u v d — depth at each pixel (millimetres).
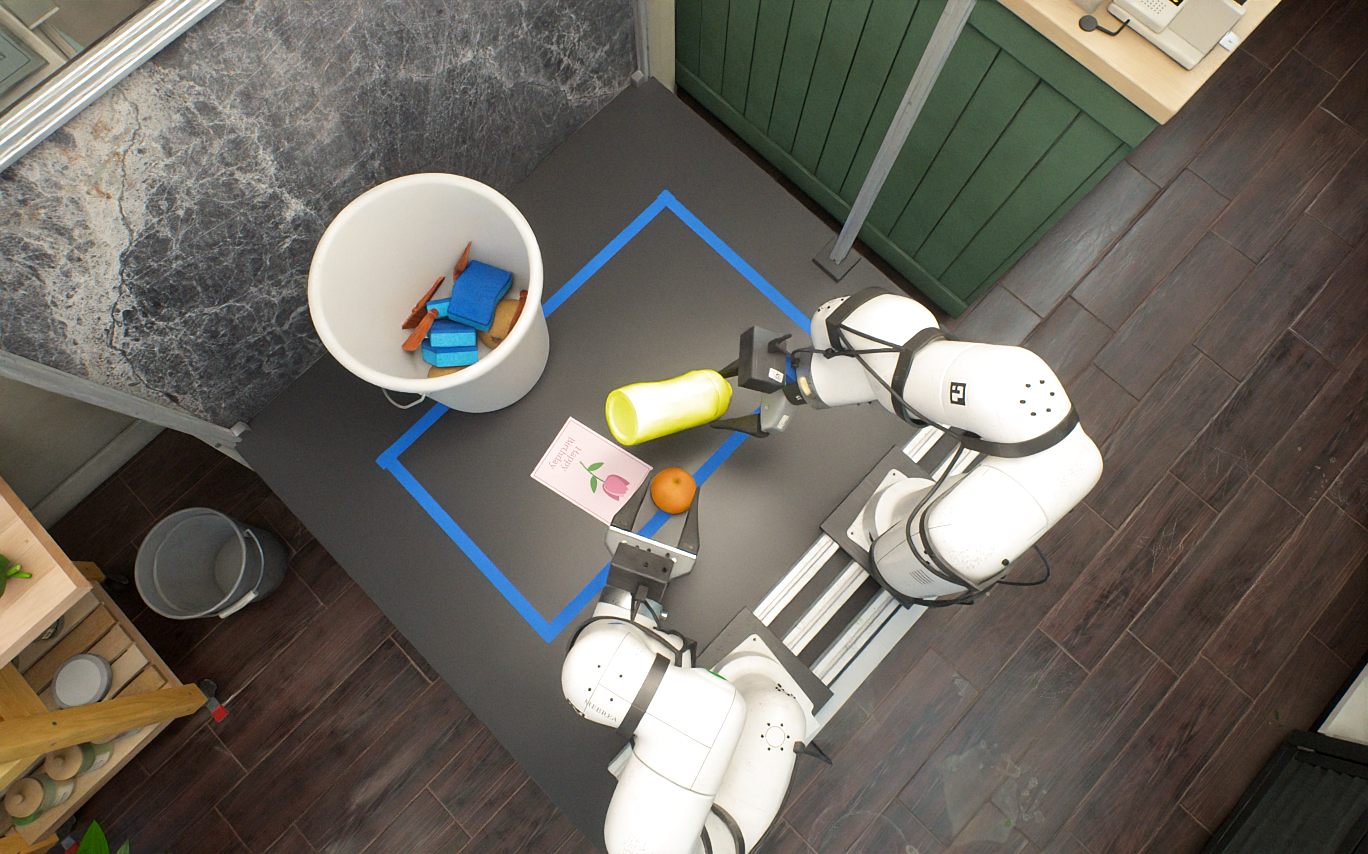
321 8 733
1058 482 581
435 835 1661
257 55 718
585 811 1007
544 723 1033
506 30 947
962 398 590
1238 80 2077
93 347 820
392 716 1718
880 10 1292
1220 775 1677
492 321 1068
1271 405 1868
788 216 1202
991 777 1680
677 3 1729
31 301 725
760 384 790
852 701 1718
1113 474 1832
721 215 1203
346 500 1104
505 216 915
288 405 1137
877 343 675
